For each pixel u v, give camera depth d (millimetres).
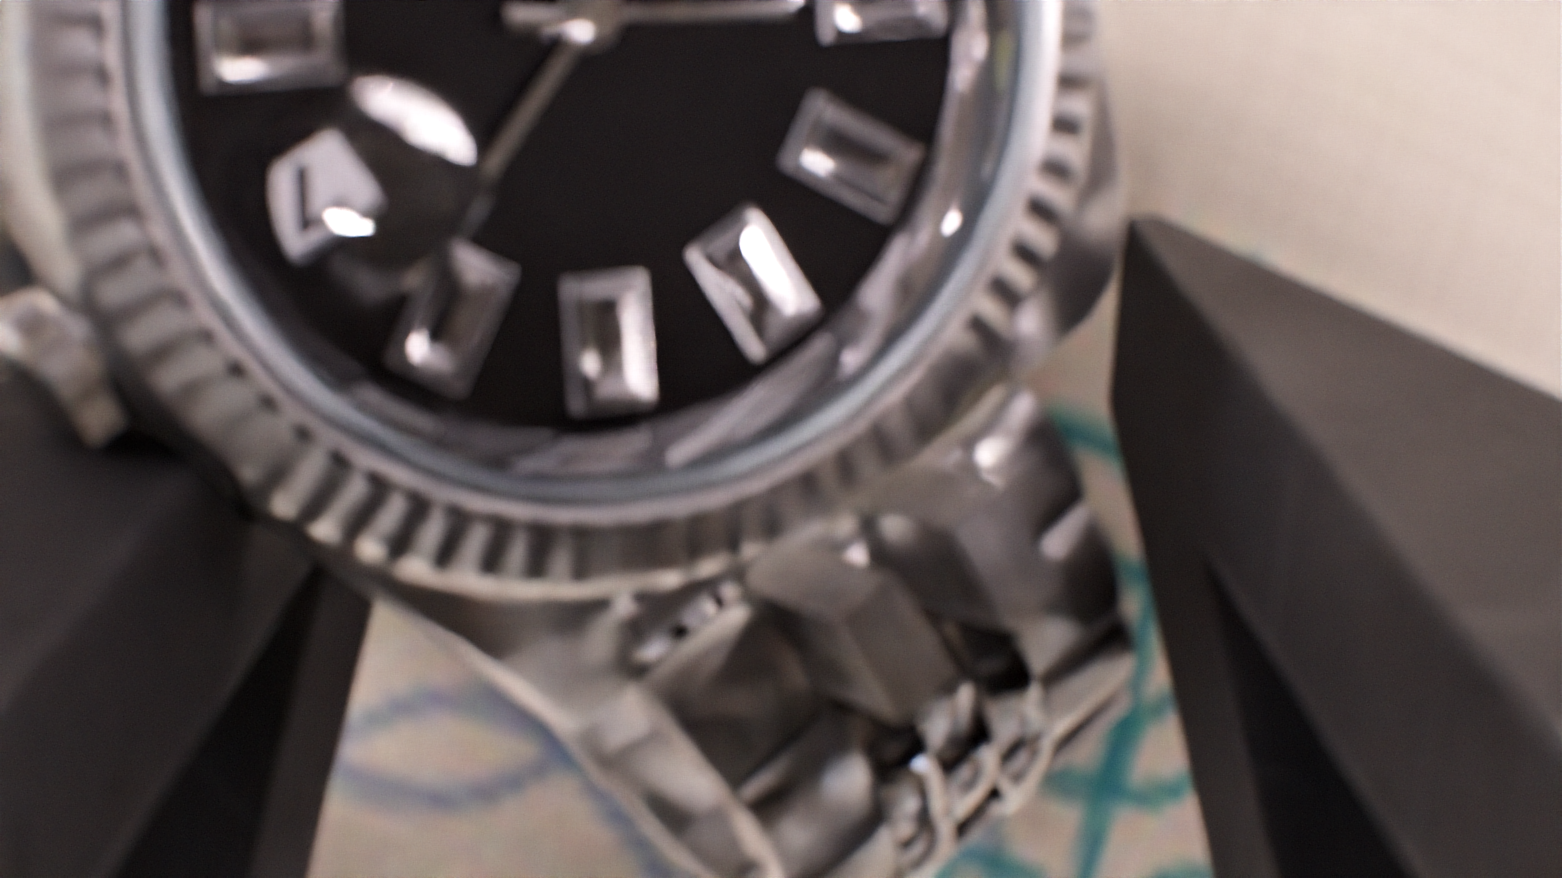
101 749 100
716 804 149
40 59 105
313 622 130
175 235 107
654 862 167
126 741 103
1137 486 142
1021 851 175
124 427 111
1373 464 109
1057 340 128
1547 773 87
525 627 116
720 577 124
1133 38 172
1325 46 177
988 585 122
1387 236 179
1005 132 118
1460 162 181
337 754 136
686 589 124
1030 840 175
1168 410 135
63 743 96
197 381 108
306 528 111
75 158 106
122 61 105
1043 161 118
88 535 104
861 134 117
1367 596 105
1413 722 100
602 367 115
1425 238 180
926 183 119
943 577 125
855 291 118
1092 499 174
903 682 121
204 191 109
